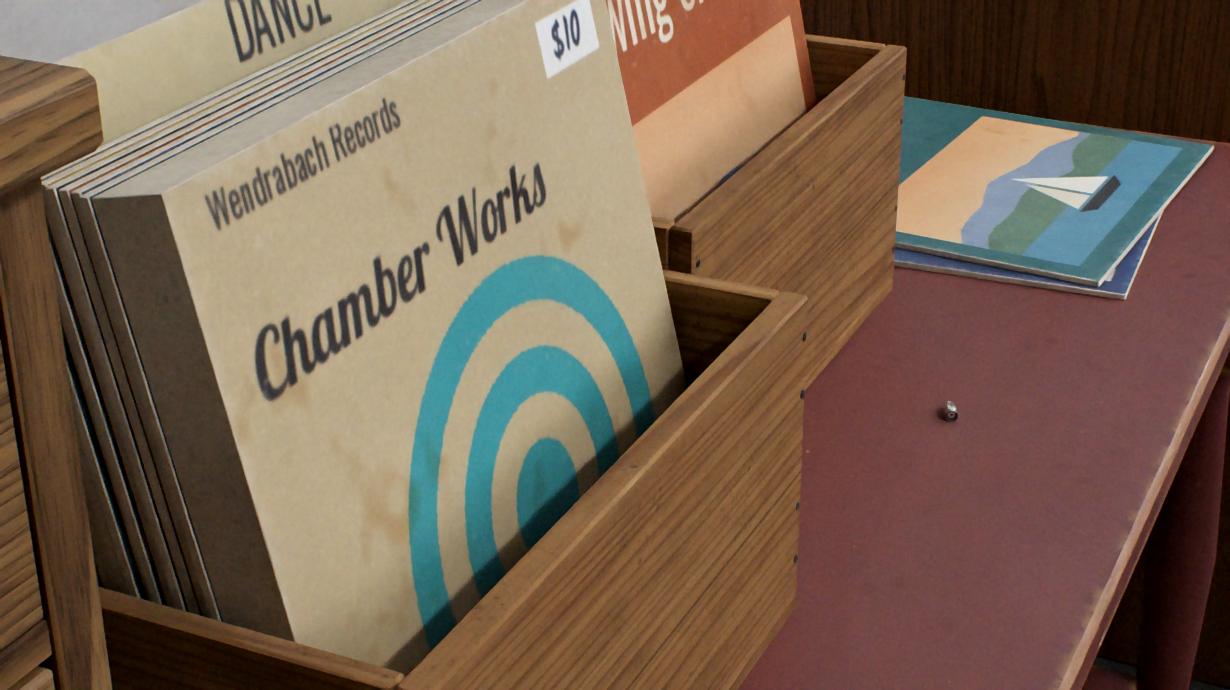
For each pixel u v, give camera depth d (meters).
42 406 0.517
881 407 1.179
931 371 1.224
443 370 0.750
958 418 1.166
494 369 0.782
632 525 0.756
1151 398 1.188
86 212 0.628
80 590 0.546
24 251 0.499
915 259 1.375
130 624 0.671
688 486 0.805
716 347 0.929
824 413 1.173
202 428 0.645
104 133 0.670
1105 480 1.097
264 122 0.684
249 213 0.649
